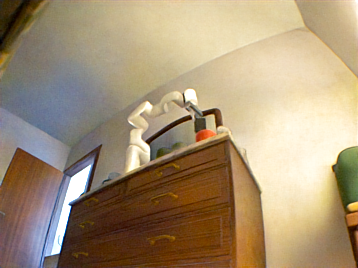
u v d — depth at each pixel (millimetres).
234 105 1451
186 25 1461
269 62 1298
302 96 1063
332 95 906
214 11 1248
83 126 3050
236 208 729
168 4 1255
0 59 220
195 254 777
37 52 1783
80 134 3223
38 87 2303
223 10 1214
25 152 2755
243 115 1372
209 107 1627
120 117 2660
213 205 782
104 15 1405
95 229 1243
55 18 1387
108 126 2807
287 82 1158
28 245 2753
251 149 1269
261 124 1254
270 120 1211
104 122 2950
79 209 1453
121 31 1594
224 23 1352
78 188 3623
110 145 2555
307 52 1050
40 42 1657
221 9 1209
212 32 1484
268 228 1086
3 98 2409
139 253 957
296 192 1016
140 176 1119
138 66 2027
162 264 864
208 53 1740
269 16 1126
